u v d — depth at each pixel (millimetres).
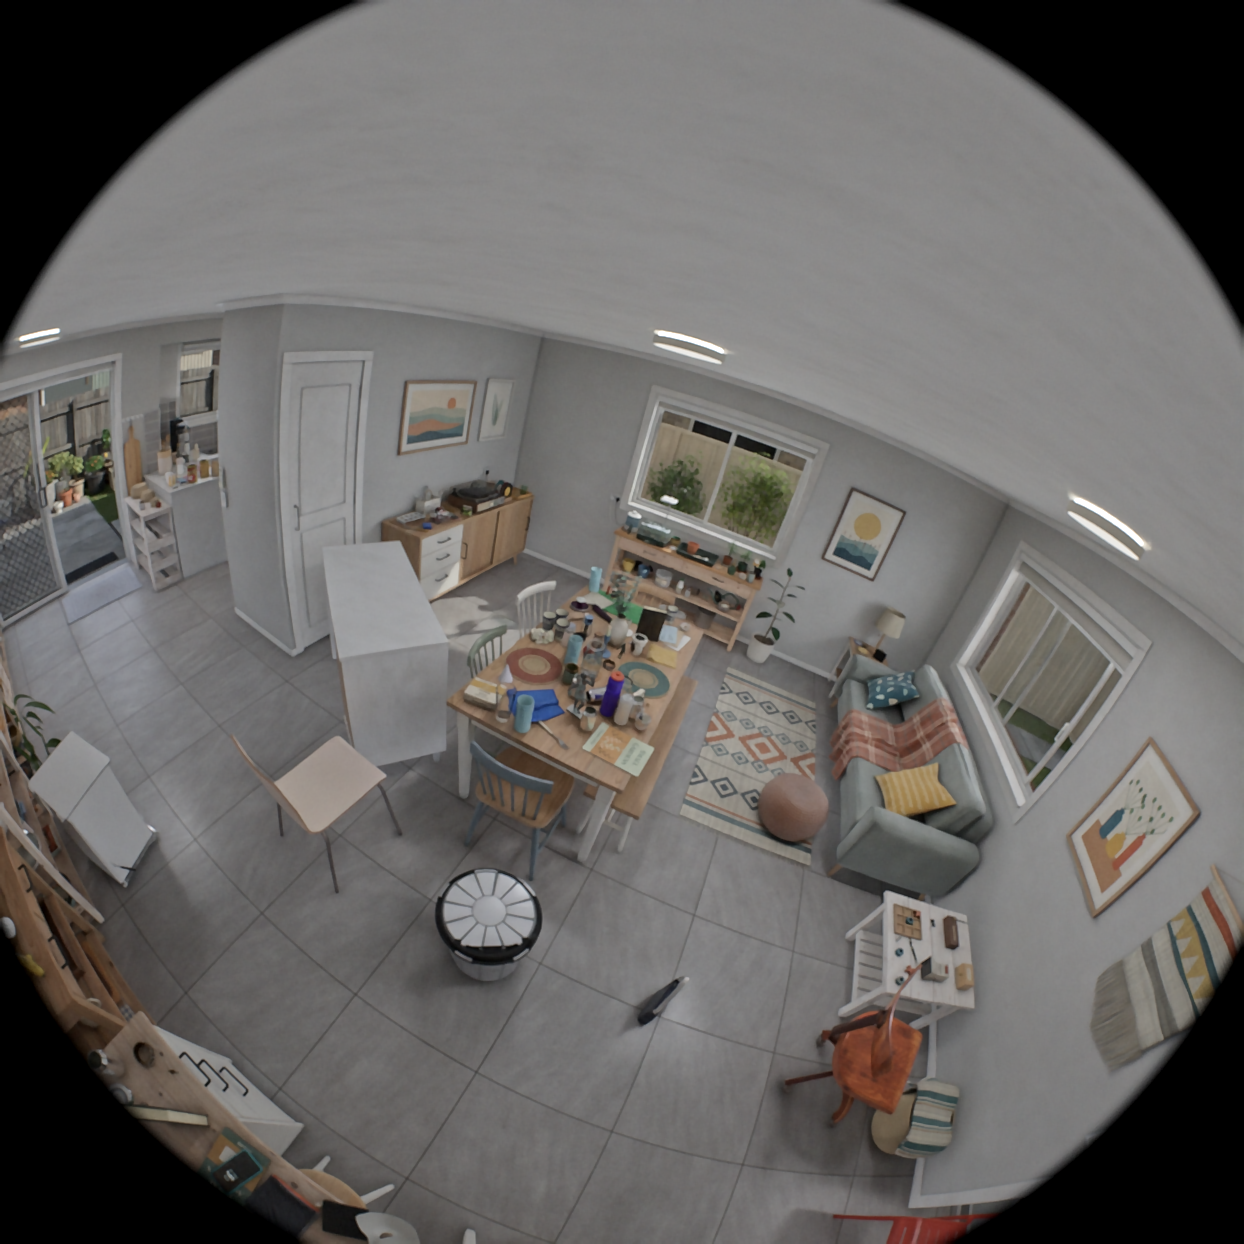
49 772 947
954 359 523
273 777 2137
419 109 180
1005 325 309
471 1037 1432
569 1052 1481
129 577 2928
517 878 1741
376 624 2130
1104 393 286
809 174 216
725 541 4482
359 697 2036
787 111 146
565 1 75
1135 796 1179
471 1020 1497
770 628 4468
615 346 3965
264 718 2431
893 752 3071
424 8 68
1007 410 627
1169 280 83
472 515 3844
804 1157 1106
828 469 3855
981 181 128
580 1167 1033
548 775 2231
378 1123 973
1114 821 1254
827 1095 1390
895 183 180
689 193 318
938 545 3743
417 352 2871
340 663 1938
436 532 3419
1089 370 268
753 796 3039
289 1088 934
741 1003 1810
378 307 2335
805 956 2077
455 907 1529
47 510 1941
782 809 2654
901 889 2553
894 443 3528
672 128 201
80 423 3452
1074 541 2228
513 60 127
